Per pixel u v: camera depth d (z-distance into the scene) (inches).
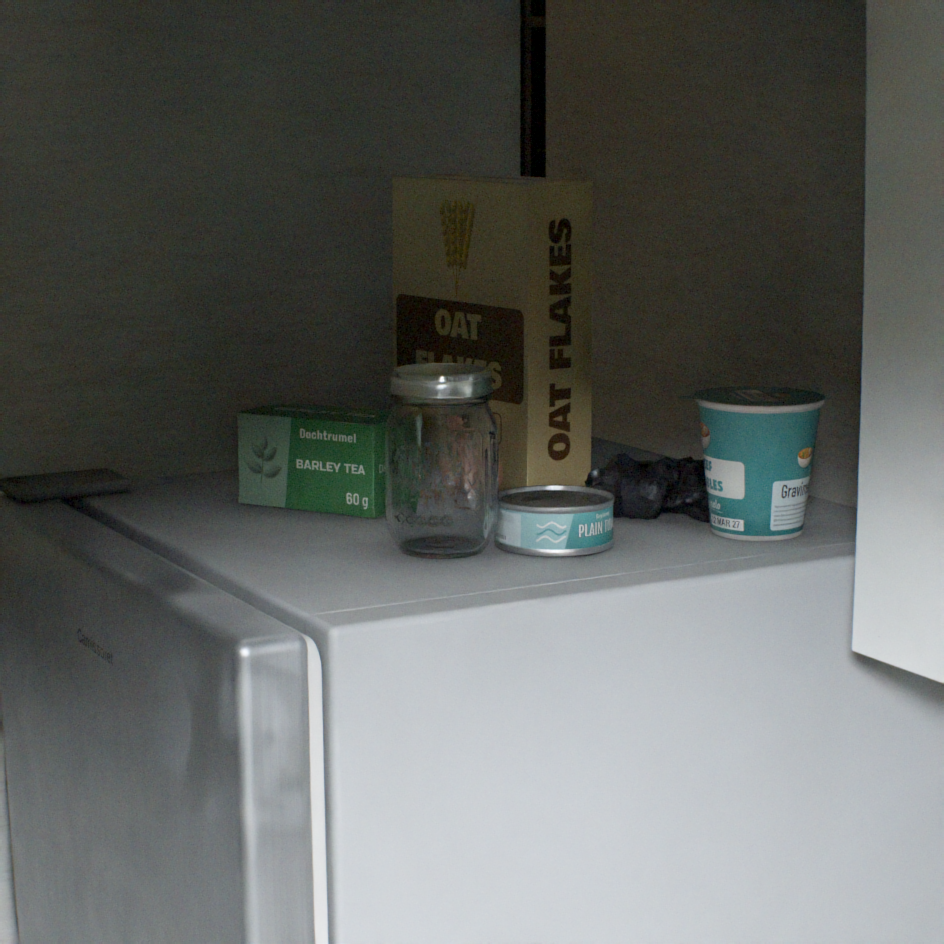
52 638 65.10
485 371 59.77
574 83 91.03
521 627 55.44
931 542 54.40
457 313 70.49
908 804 63.29
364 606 54.92
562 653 56.20
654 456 76.56
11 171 76.18
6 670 70.24
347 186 82.86
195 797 55.20
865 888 63.04
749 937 61.12
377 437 65.52
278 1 80.10
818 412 62.45
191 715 54.81
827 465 78.27
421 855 55.14
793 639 59.95
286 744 52.67
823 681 60.77
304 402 83.55
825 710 60.99
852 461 76.94
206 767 54.23
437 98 84.09
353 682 53.30
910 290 54.16
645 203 87.18
